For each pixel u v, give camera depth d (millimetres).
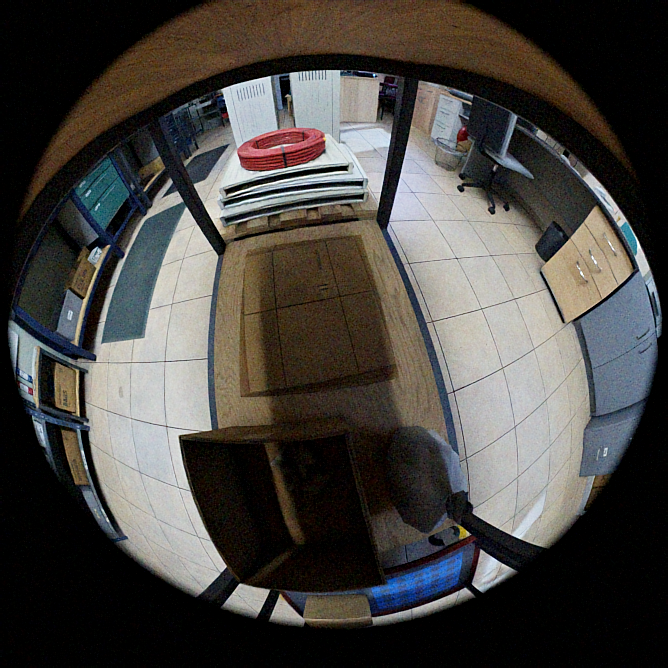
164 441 506
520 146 949
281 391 458
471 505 146
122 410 524
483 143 836
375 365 480
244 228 849
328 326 528
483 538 124
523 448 460
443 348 714
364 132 1842
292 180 769
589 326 547
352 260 627
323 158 766
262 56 142
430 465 254
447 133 1509
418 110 1902
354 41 99
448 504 174
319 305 556
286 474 365
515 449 470
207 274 882
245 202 801
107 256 807
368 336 515
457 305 799
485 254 947
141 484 347
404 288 606
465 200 1198
